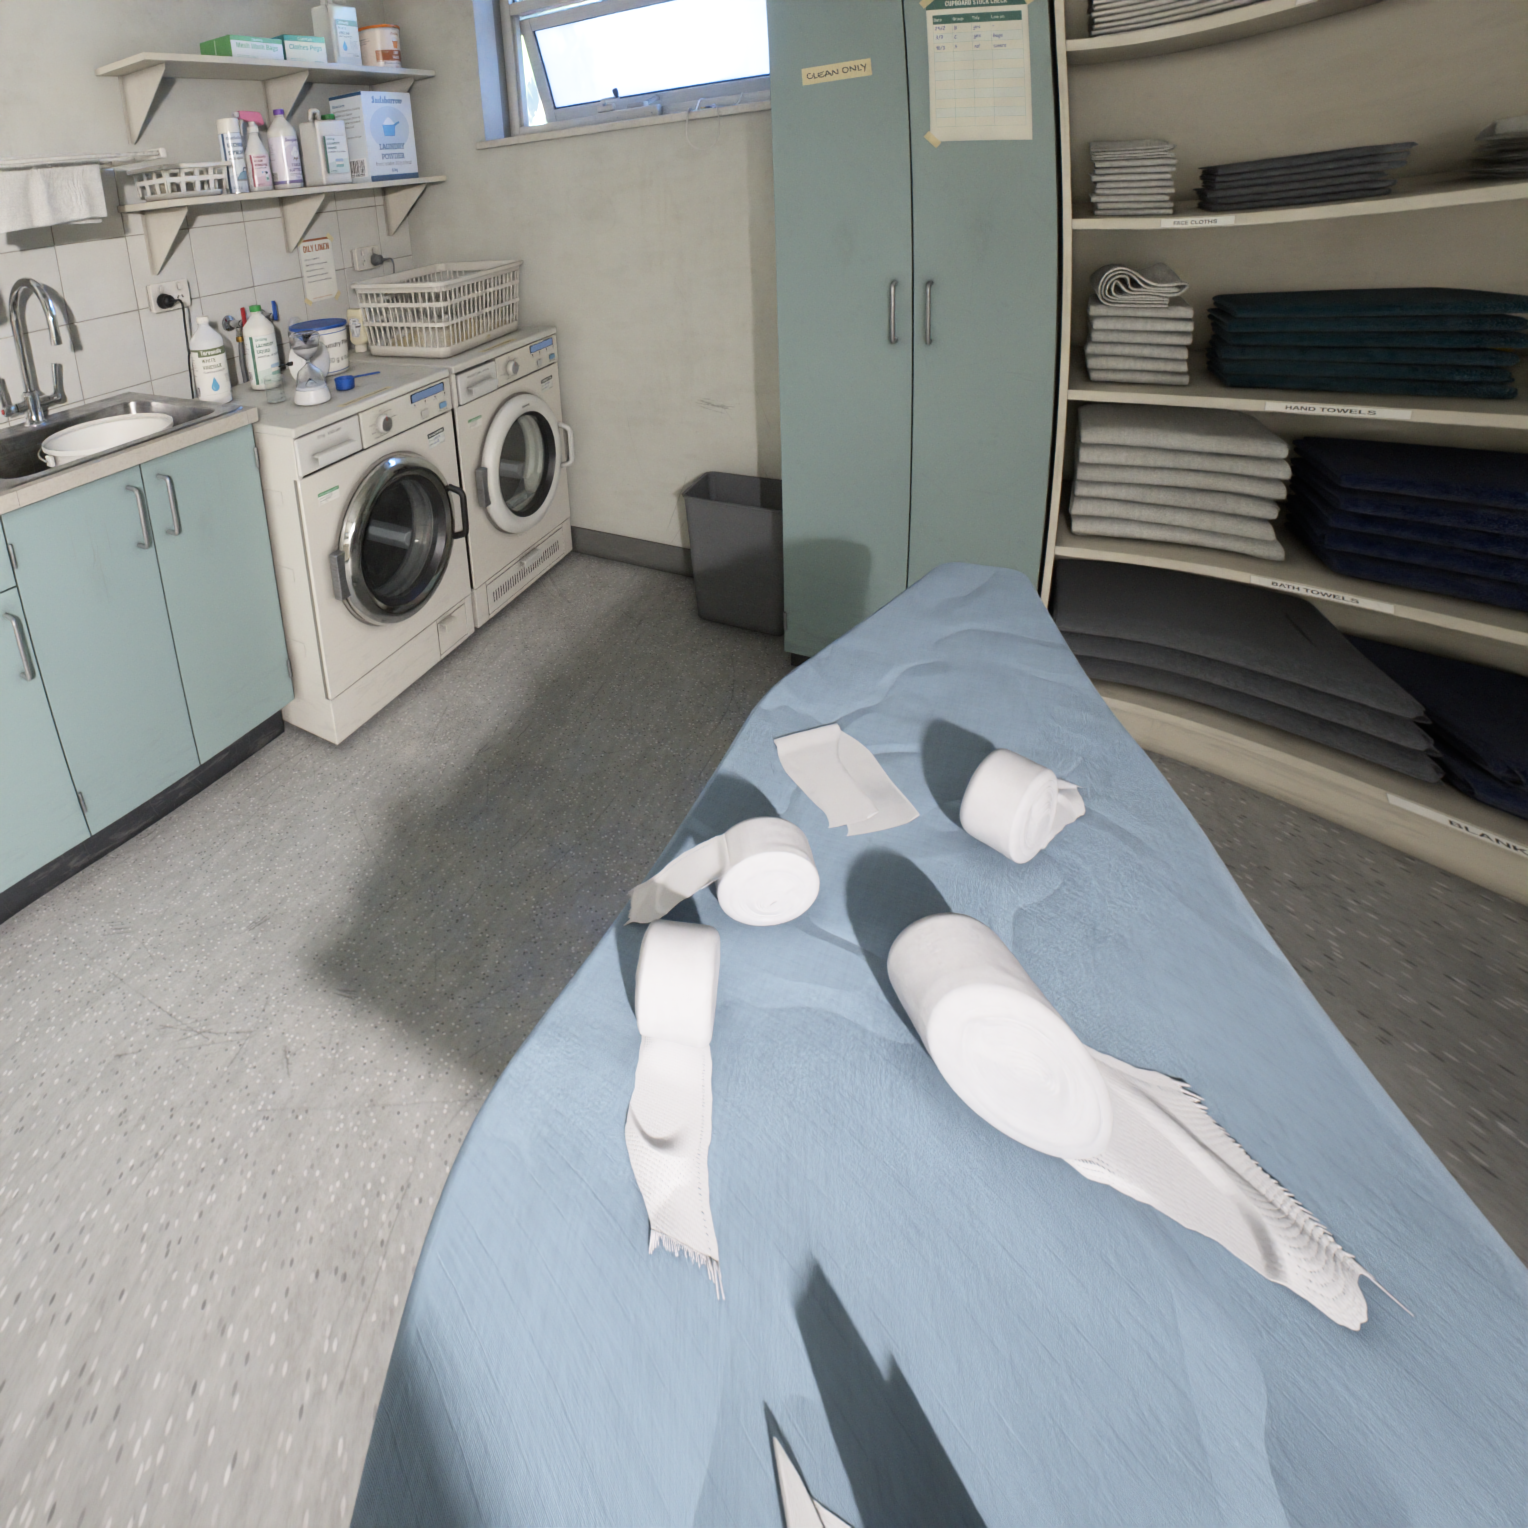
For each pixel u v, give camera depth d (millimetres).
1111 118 1795
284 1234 1074
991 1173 406
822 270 1900
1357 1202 436
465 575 2488
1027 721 672
